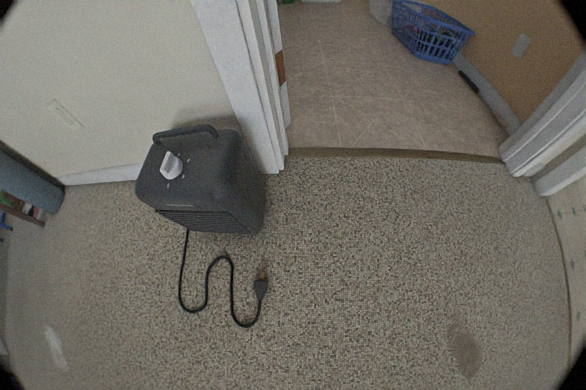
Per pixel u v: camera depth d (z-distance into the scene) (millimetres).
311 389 290
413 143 538
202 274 429
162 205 283
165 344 349
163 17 166
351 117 606
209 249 457
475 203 425
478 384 204
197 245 464
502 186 431
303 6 1417
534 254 310
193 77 267
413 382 260
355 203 473
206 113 345
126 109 309
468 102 621
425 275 371
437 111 599
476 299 314
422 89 664
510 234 361
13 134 264
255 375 314
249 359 332
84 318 368
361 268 402
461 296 328
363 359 309
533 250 316
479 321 286
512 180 433
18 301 364
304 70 767
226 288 411
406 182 482
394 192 473
